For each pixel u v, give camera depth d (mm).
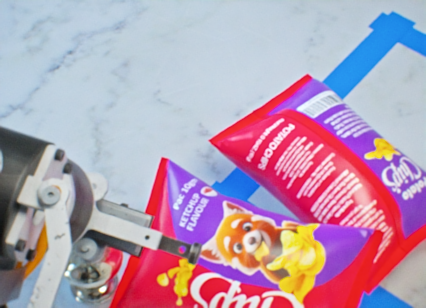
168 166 624
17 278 404
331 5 849
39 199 365
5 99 764
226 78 785
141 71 788
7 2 841
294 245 575
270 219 591
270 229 582
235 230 581
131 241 484
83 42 810
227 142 660
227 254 575
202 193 602
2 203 363
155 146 735
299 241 577
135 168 720
